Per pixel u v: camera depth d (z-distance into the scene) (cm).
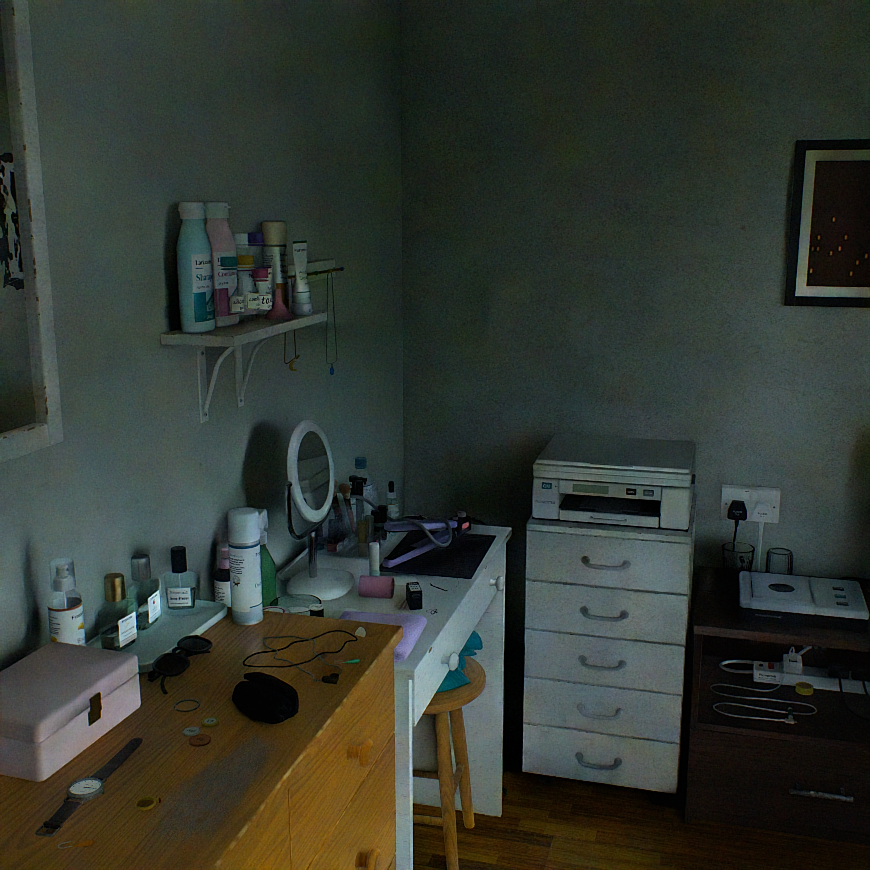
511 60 267.0
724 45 252.6
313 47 218.4
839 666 261.5
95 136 146.0
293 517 222.7
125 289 155.5
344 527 232.5
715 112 256.4
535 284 277.5
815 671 263.6
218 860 99.0
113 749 119.1
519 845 243.2
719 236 262.3
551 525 247.7
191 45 170.0
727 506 272.5
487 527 239.6
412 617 181.2
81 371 146.0
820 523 270.4
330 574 203.0
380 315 271.0
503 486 292.0
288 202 210.7
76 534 147.1
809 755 238.6
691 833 247.8
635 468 242.8
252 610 154.0
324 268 227.8
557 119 267.0
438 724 225.7
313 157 221.9
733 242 261.6
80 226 143.8
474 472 293.4
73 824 104.7
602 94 262.7
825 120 250.1
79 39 141.2
